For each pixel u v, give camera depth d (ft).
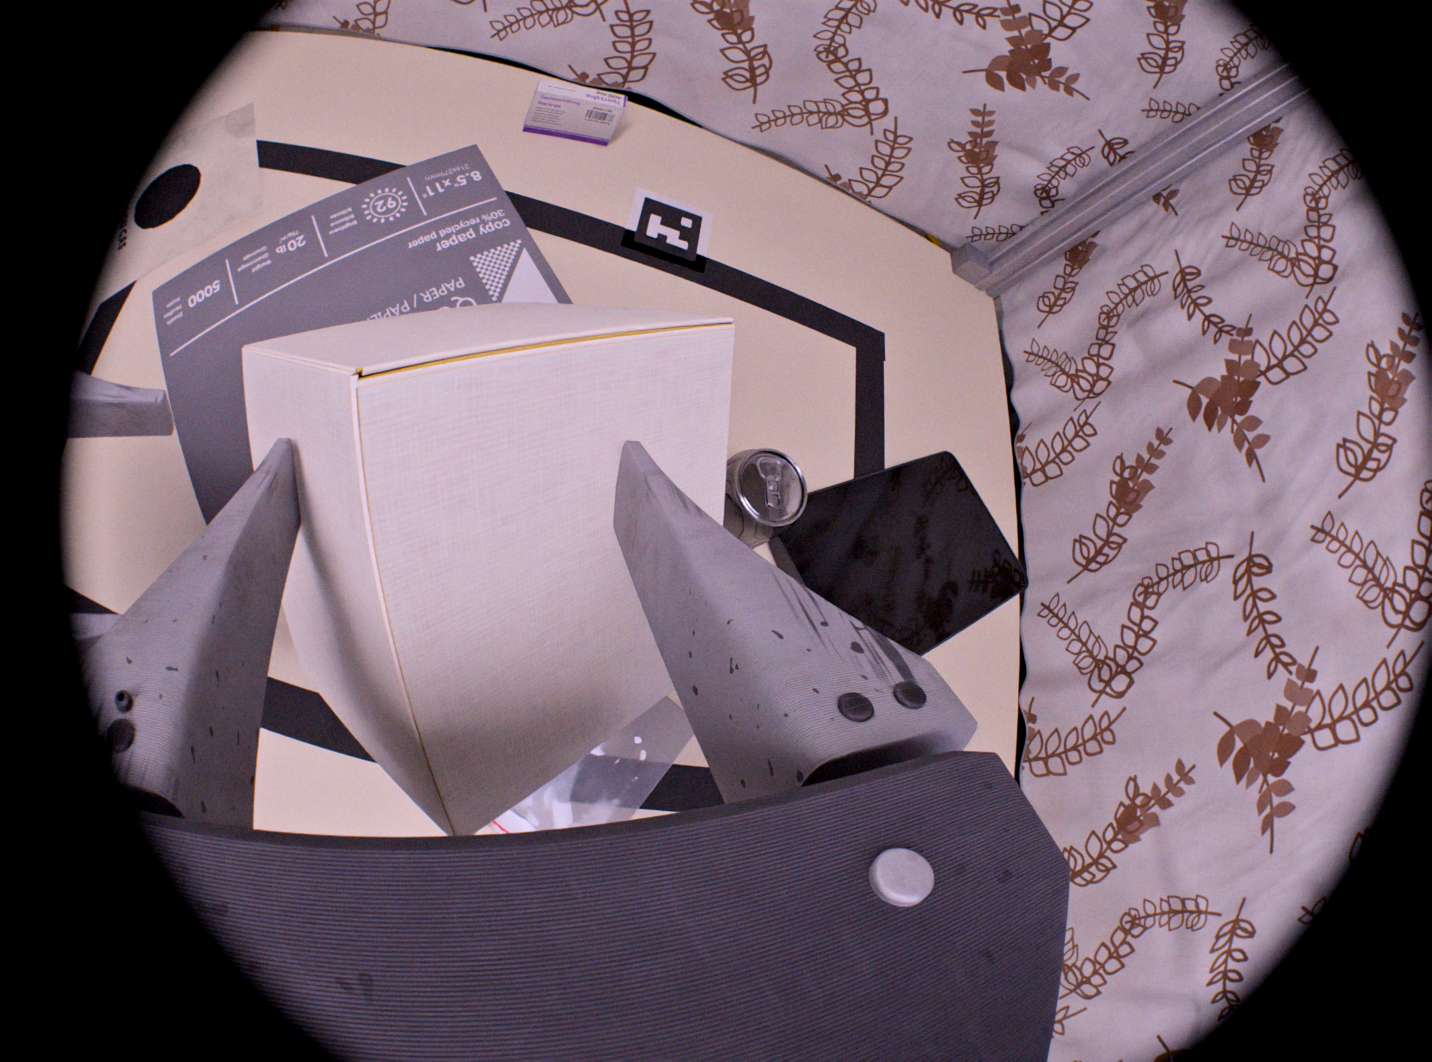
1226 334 1.583
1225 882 1.113
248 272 1.013
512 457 0.350
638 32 1.697
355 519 0.289
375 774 1.098
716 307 1.874
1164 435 1.780
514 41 1.682
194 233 1.079
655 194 1.888
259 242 1.036
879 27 1.617
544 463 0.374
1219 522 1.537
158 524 0.942
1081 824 1.667
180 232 1.052
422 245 1.257
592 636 0.456
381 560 0.288
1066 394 2.263
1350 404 1.119
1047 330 2.378
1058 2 1.324
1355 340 1.098
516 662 0.393
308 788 1.004
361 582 0.308
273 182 1.244
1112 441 1.995
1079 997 1.370
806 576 1.649
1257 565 1.353
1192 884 1.211
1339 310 1.145
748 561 0.319
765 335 1.934
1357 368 1.087
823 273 2.145
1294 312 1.313
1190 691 1.471
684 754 1.462
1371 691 0.913
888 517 1.861
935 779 0.183
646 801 1.382
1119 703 1.699
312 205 1.124
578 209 1.733
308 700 1.066
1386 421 0.995
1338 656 1.035
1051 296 2.364
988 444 2.327
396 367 0.272
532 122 1.676
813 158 2.235
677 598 0.329
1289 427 1.329
